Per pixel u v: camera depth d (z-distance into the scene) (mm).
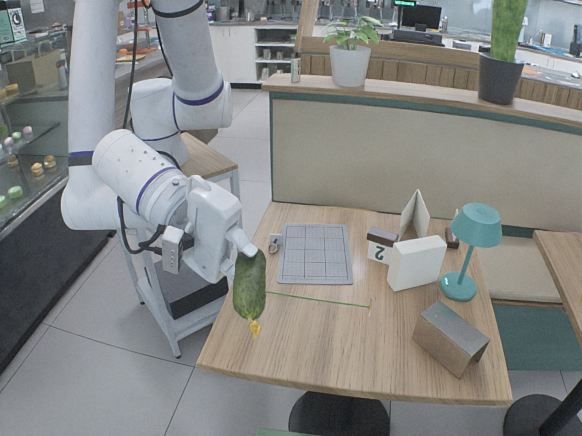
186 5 800
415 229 1061
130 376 1434
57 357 1465
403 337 744
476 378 651
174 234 530
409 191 1522
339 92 1308
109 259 2060
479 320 774
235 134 3638
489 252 1421
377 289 862
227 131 3707
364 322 779
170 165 610
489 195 1465
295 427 1271
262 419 1315
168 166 603
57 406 1261
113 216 695
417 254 807
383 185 1530
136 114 1172
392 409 1348
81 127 668
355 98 1398
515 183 1419
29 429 1154
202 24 888
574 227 1451
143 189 573
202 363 686
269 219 1095
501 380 641
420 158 1449
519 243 1468
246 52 4712
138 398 1350
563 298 833
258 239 1015
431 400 630
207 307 1592
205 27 909
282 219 1096
